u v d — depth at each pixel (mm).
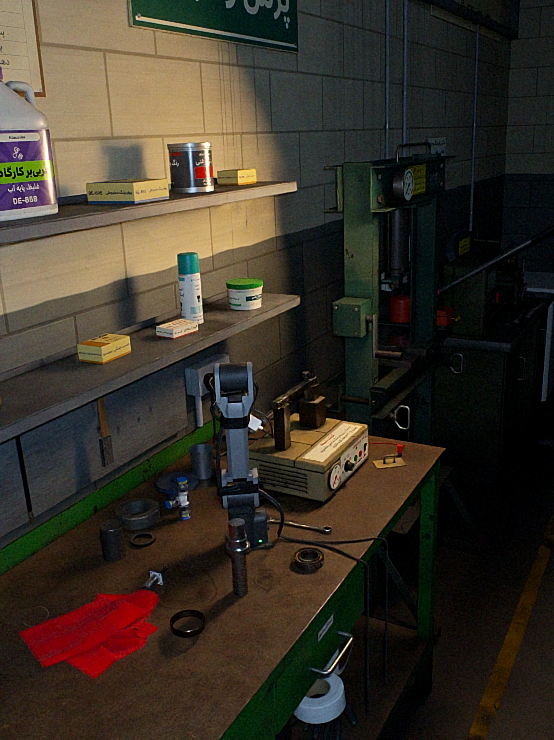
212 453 2040
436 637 2633
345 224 2349
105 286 1824
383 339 2917
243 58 2247
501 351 3551
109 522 1665
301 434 2032
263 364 2579
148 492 1975
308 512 1838
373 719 2034
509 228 5636
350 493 1926
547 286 4684
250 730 1285
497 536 3336
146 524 1792
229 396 1730
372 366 2447
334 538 1715
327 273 2959
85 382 1498
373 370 2459
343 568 1595
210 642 1376
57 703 1237
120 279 1870
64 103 1636
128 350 1688
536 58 5209
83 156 1706
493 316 3837
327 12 2701
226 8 2123
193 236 2126
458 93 4264
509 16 5142
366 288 2377
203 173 1827
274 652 1342
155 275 1993
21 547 1659
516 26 5168
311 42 2619
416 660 2256
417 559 3183
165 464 2112
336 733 1964
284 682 1389
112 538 1638
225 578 1576
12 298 1572
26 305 1608
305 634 1442
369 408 2451
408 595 2630
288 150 2561
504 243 5686
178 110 1997
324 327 2993
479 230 5056
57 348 1704
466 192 4654
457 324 3620
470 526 3241
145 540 1738
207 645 1368
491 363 3612
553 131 5291
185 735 1161
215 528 1780
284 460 1889
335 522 1785
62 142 1644
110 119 1770
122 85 1793
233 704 1222
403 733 2259
